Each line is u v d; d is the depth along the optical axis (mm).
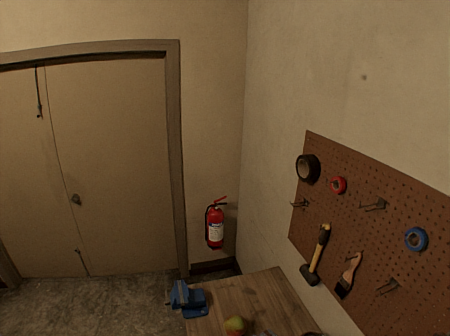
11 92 1290
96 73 1457
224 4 1419
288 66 1079
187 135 1689
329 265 835
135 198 1880
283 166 1216
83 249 1907
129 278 2109
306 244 995
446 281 386
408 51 481
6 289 1653
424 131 473
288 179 1174
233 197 2005
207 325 937
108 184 1769
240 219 2014
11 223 1605
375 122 630
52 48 1193
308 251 980
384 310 552
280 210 1279
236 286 1168
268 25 1223
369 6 568
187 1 1349
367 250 648
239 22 1492
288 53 1064
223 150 1815
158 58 1547
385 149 602
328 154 827
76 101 1480
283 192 1234
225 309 1027
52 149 1536
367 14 584
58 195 1670
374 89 618
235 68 1607
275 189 1325
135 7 1274
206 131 1719
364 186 664
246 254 1914
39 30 1130
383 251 584
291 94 1081
